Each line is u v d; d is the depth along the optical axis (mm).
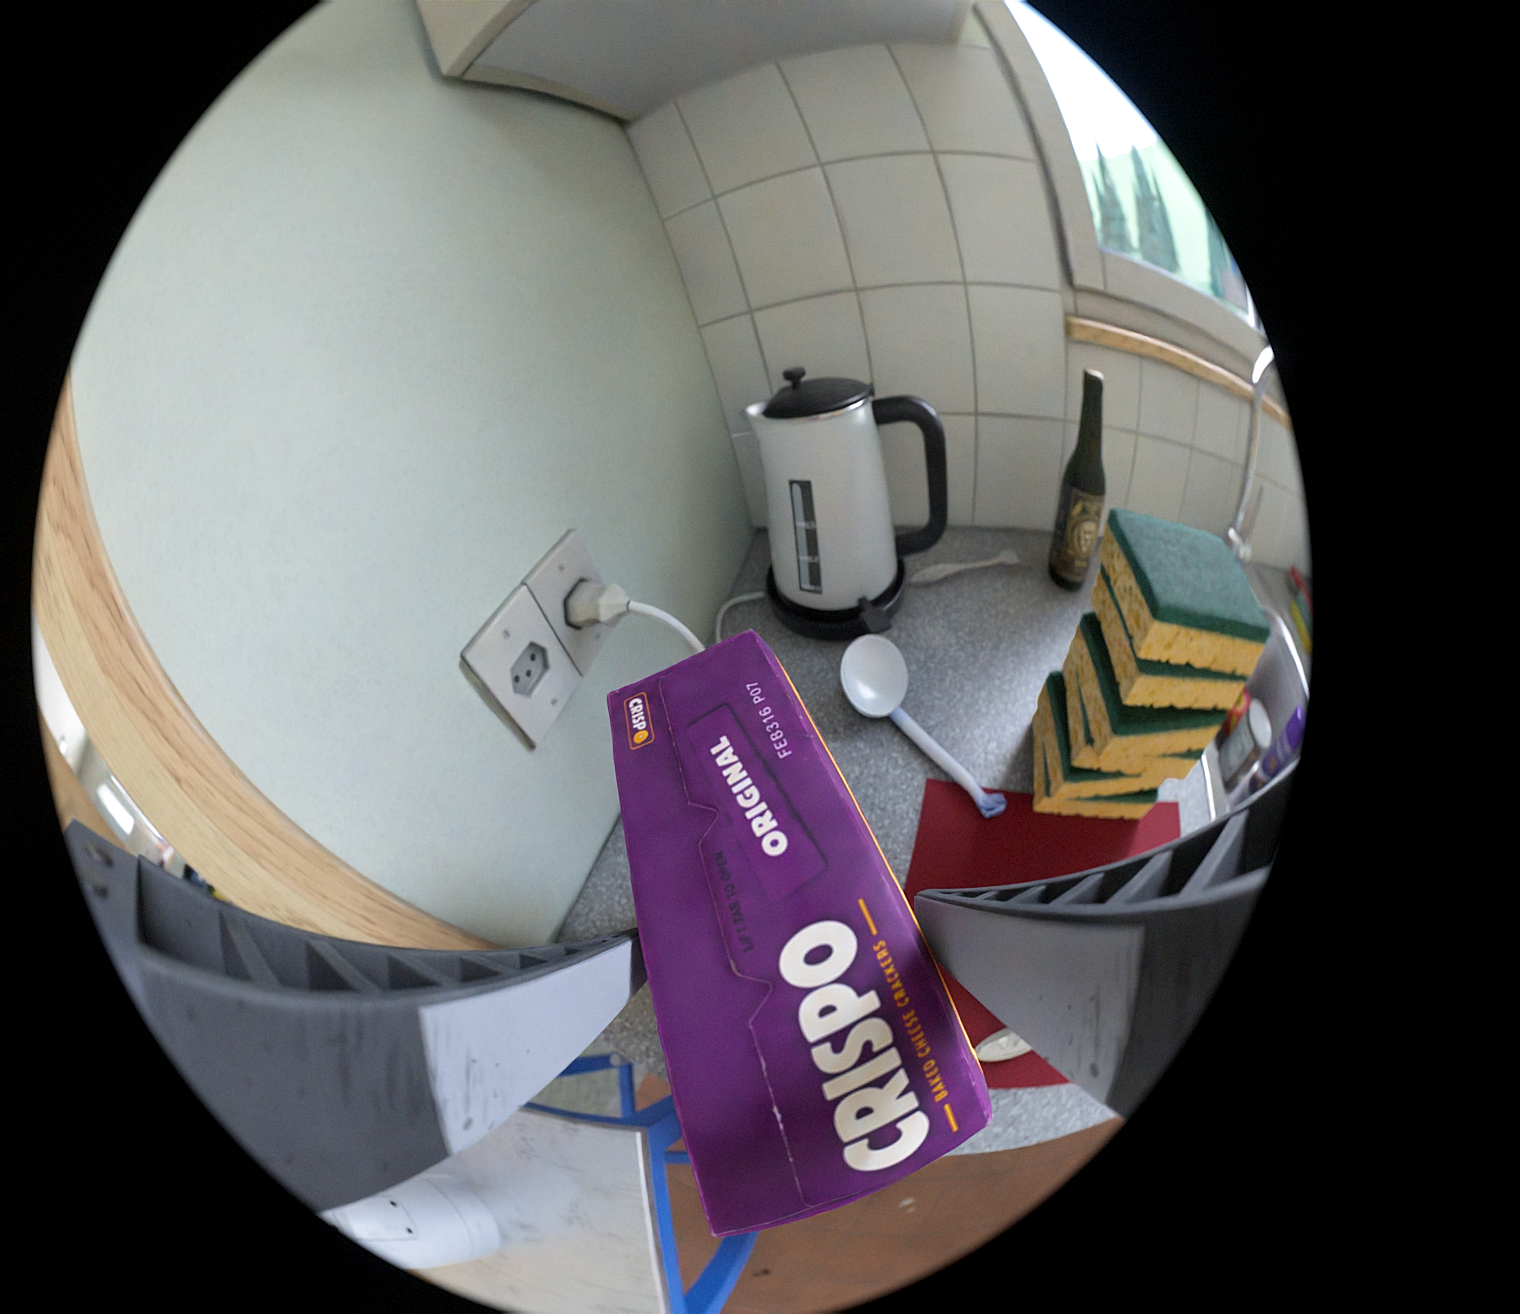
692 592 450
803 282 345
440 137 115
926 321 302
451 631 203
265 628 106
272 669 109
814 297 353
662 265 365
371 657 159
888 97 136
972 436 351
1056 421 266
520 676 247
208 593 77
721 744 107
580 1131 116
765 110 208
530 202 202
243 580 94
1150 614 73
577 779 297
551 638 261
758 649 130
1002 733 234
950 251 233
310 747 125
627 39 108
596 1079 614
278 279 73
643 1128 121
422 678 186
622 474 333
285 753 111
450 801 198
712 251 363
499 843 227
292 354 97
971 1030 98
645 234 332
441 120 107
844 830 76
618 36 101
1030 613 290
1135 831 99
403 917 147
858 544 333
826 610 380
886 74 112
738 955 64
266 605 107
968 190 170
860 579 351
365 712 155
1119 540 103
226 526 83
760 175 273
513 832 239
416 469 176
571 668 278
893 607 366
